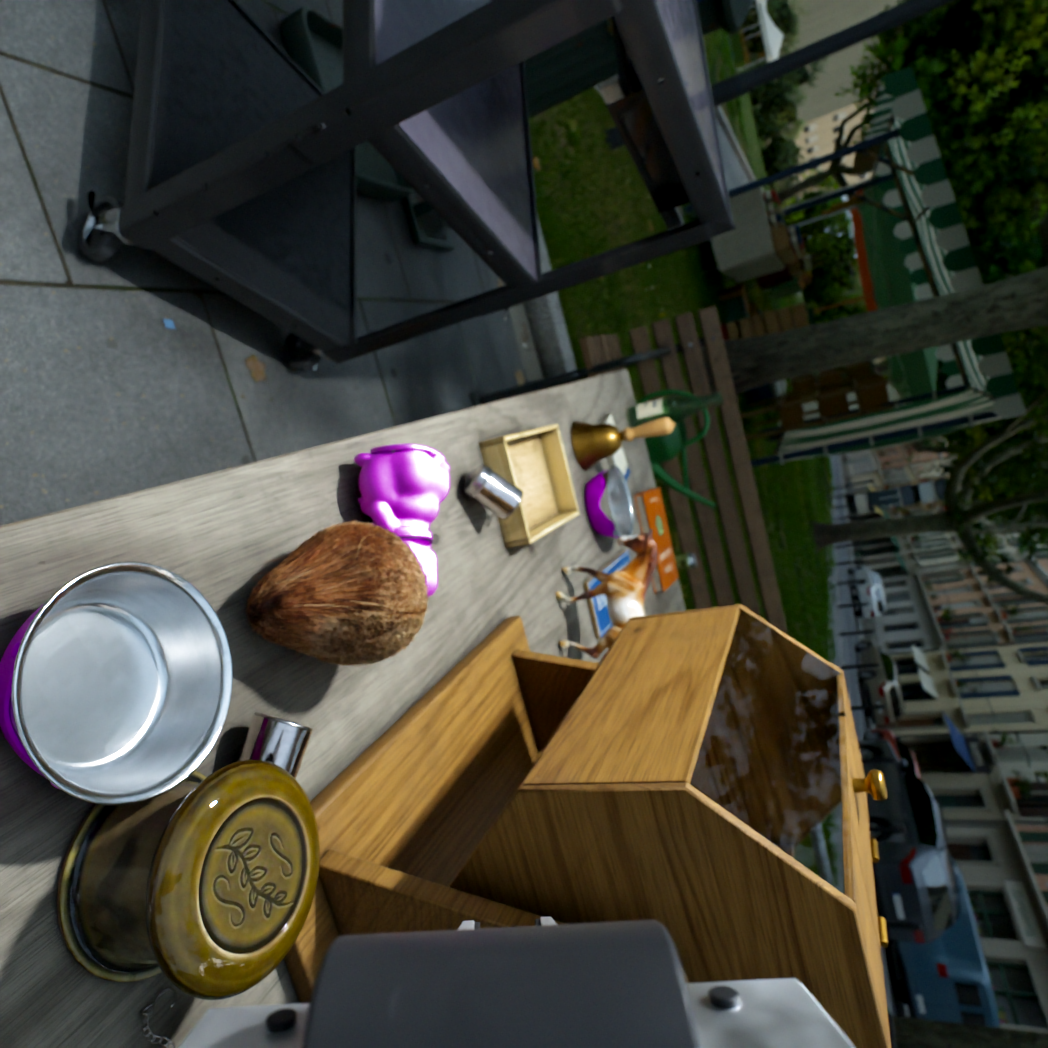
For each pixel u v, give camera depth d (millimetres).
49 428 1210
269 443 1667
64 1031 376
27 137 1271
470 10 1412
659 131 1144
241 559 538
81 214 1337
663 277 5668
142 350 1402
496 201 1357
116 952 387
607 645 991
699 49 1371
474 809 720
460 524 838
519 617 887
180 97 1340
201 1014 444
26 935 368
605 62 2138
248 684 522
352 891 511
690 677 575
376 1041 116
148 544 470
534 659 838
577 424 1239
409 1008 120
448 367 2506
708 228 1301
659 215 5934
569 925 140
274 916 401
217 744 489
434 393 2388
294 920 412
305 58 1969
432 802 660
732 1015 141
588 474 1270
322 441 1837
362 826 572
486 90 1413
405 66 970
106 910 379
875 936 485
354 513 667
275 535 573
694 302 6855
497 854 497
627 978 123
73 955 381
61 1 1385
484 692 779
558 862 478
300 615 496
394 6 1122
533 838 482
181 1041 430
